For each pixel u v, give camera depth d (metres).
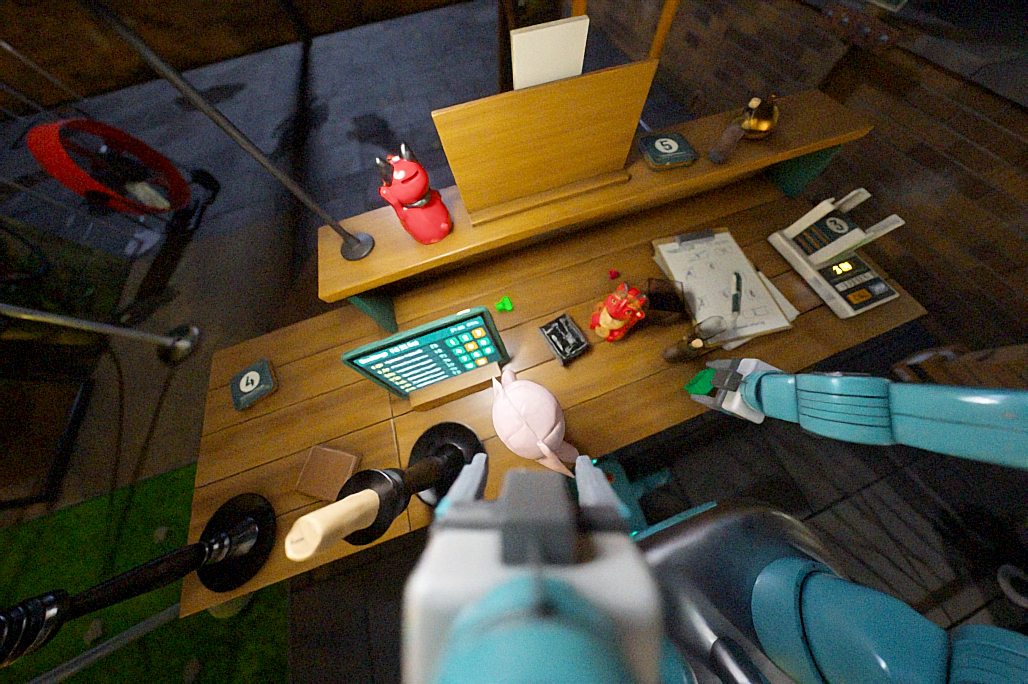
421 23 3.504
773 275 0.567
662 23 1.482
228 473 0.459
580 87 0.311
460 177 0.367
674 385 0.484
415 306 0.579
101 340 1.669
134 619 1.089
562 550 0.084
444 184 2.110
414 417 0.484
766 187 0.674
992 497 1.112
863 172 1.457
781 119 0.517
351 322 0.572
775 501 1.159
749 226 0.624
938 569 1.028
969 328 1.280
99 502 1.292
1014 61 0.990
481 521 0.109
